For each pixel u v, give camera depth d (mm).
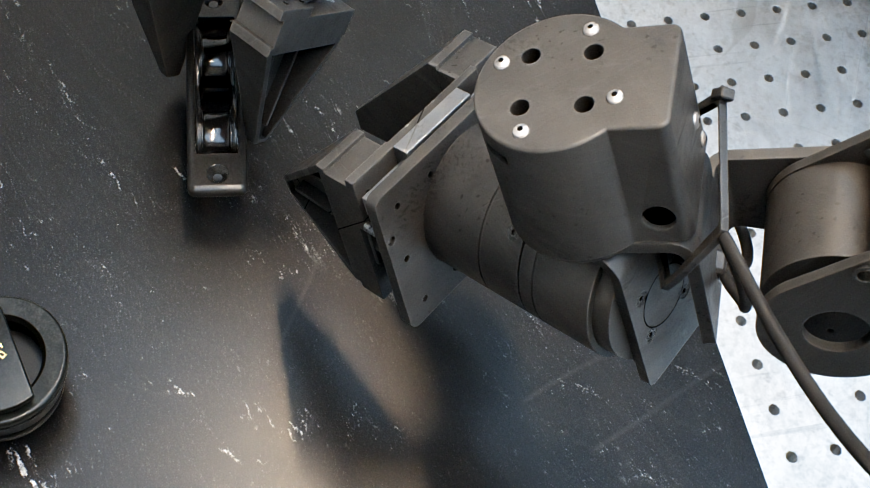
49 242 675
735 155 493
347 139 543
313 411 640
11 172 695
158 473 614
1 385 584
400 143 532
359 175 524
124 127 718
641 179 431
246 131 694
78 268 668
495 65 449
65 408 627
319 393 645
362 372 654
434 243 541
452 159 529
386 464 629
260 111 667
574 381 665
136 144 713
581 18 450
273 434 631
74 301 658
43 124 714
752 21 816
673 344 518
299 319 666
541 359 669
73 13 758
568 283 488
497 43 781
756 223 517
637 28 439
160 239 683
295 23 620
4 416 586
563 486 633
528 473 635
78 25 753
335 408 642
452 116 535
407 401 648
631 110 418
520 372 664
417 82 582
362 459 629
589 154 421
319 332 664
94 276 667
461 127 534
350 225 549
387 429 639
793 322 465
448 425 644
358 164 534
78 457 615
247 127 690
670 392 667
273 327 662
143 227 686
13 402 582
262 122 690
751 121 773
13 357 591
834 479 653
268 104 686
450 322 675
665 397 665
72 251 673
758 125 772
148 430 625
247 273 678
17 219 680
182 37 709
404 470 629
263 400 640
